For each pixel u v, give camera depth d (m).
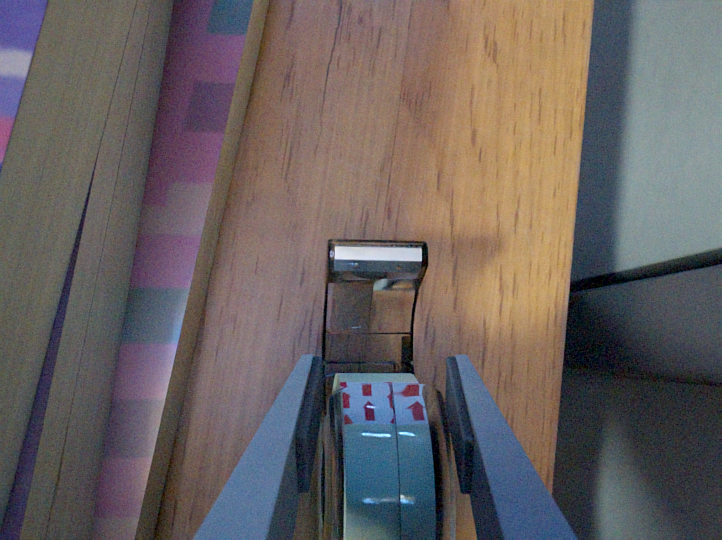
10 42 0.090
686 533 0.204
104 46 0.116
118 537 0.156
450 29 0.219
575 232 0.323
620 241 0.276
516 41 0.221
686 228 0.229
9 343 0.101
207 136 0.173
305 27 0.213
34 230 0.102
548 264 0.211
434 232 0.208
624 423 0.250
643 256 0.255
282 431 0.114
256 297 0.199
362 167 0.209
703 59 0.234
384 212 0.207
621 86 0.297
